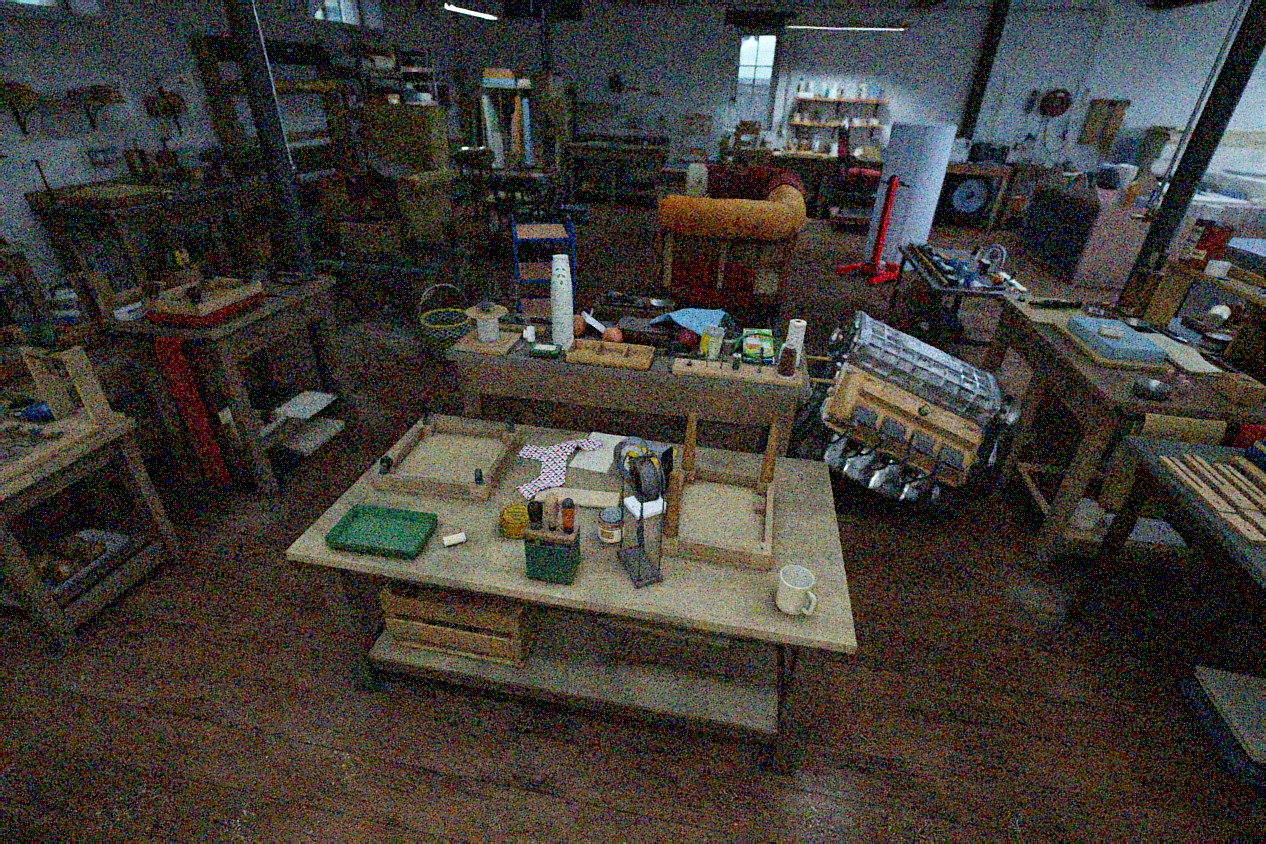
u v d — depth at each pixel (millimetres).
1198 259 2505
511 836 1603
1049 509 2460
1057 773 1799
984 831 1652
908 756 1830
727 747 1836
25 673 1978
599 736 1853
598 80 9217
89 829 1584
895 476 2652
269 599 2286
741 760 1802
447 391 3809
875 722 1924
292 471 3007
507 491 1893
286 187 2928
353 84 7083
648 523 1779
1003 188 8361
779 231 3571
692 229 3629
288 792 1682
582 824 1634
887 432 2493
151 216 4269
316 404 3188
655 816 1658
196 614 2211
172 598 2273
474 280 5308
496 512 1801
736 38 8856
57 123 4151
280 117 2885
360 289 5498
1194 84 7955
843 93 8599
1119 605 2399
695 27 8656
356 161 6722
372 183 4802
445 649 1890
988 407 2583
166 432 2729
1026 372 4361
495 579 1563
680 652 1899
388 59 7033
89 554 2187
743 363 2170
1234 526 1577
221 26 5297
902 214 6399
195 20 5052
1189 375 2307
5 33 3810
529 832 1613
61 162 4203
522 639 1807
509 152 6084
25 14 3880
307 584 2357
